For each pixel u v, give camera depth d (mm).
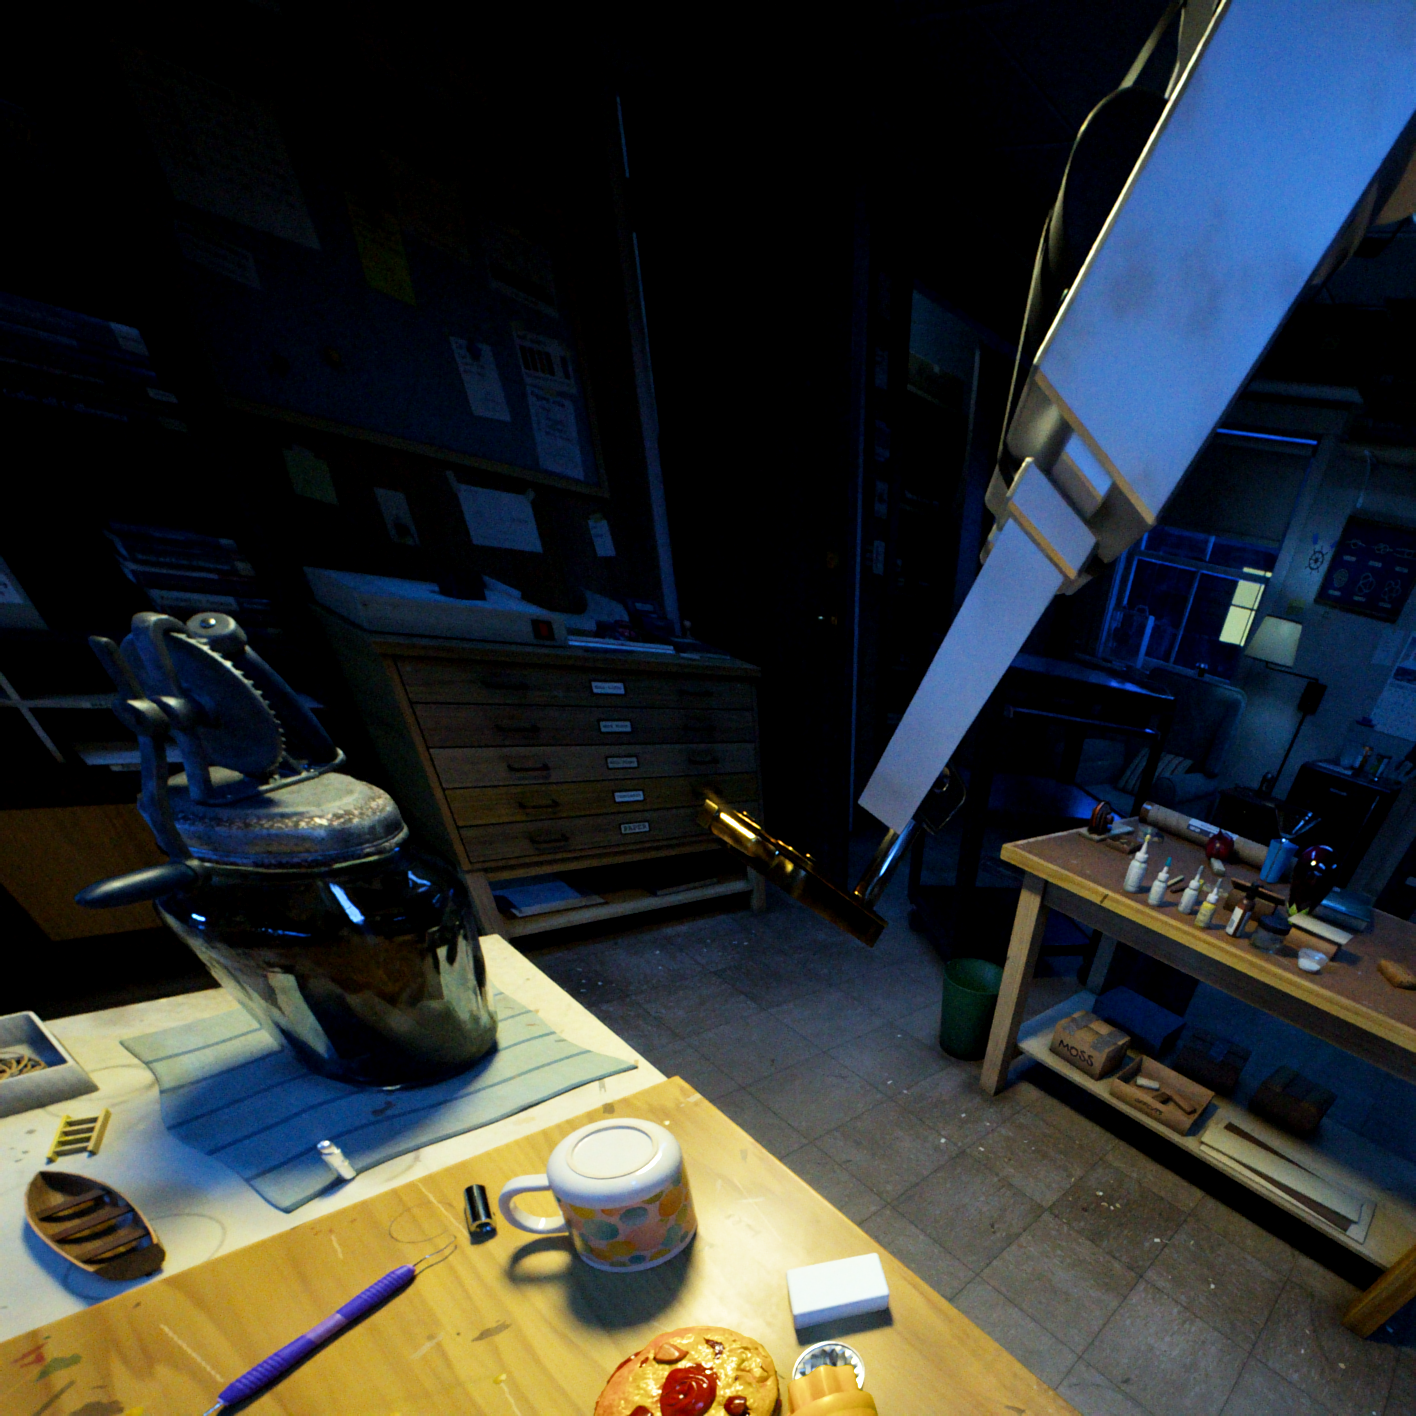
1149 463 155
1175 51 1725
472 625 1550
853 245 1572
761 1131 1693
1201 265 138
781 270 1678
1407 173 169
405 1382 378
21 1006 1432
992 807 2064
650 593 2299
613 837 2014
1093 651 4062
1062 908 1552
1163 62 1768
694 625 2395
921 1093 1946
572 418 1911
